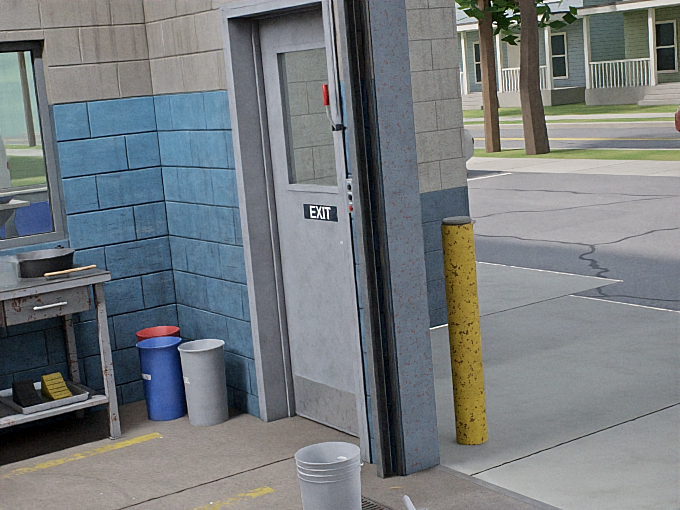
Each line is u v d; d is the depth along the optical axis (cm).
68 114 631.9
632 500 459.6
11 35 610.6
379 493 491.1
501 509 462.0
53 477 548.5
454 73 782.7
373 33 480.0
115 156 649.4
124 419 635.2
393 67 487.3
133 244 660.1
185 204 647.2
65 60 628.4
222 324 633.1
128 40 647.9
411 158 496.7
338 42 497.8
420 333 507.7
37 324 632.0
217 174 609.7
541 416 576.5
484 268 999.5
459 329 534.1
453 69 781.9
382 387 506.0
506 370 667.0
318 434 578.8
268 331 601.1
